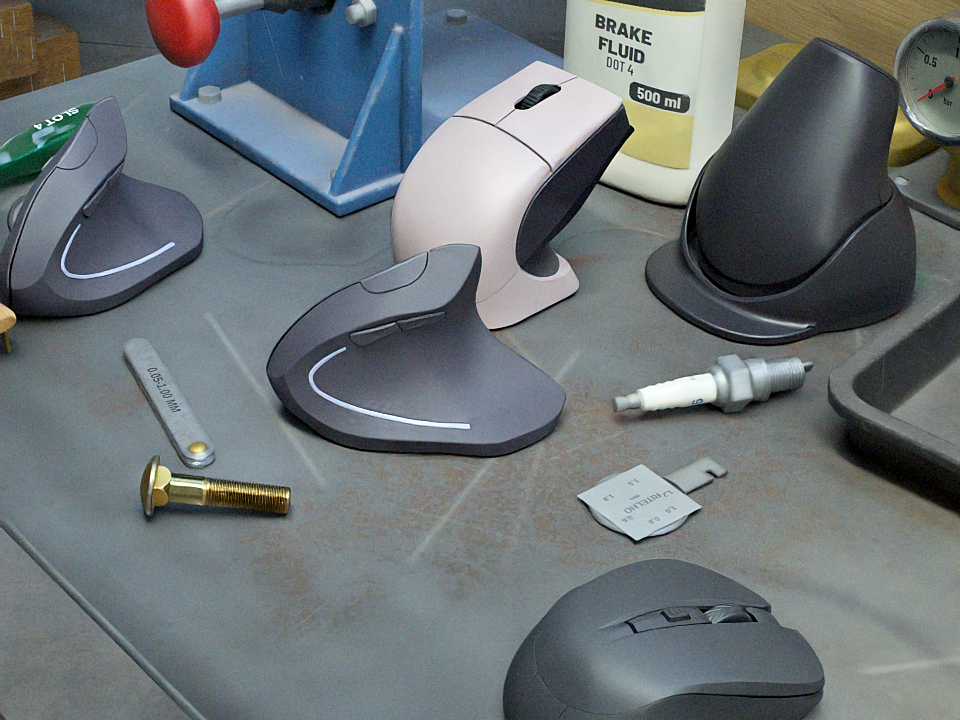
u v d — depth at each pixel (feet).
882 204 2.662
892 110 2.629
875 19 3.388
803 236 2.620
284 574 2.210
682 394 2.468
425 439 2.391
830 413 2.517
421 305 2.347
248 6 2.912
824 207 2.609
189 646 2.101
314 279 2.773
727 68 2.880
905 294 2.713
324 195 2.935
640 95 2.903
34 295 2.599
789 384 2.517
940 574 2.241
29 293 2.596
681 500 2.333
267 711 2.018
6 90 9.594
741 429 2.480
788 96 2.652
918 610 2.185
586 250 2.865
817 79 2.625
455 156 2.613
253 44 3.215
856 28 3.429
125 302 2.705
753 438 2.464
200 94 3.188
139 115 3.211
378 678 2.066
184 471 2.372
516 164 2.583
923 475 2.360
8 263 2.585
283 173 3.008
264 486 2.286
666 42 2.831
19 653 6.345
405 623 2.143
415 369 2.401
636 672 1.908
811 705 2.002
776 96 2.671
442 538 2.273
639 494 2.341
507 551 2.256
